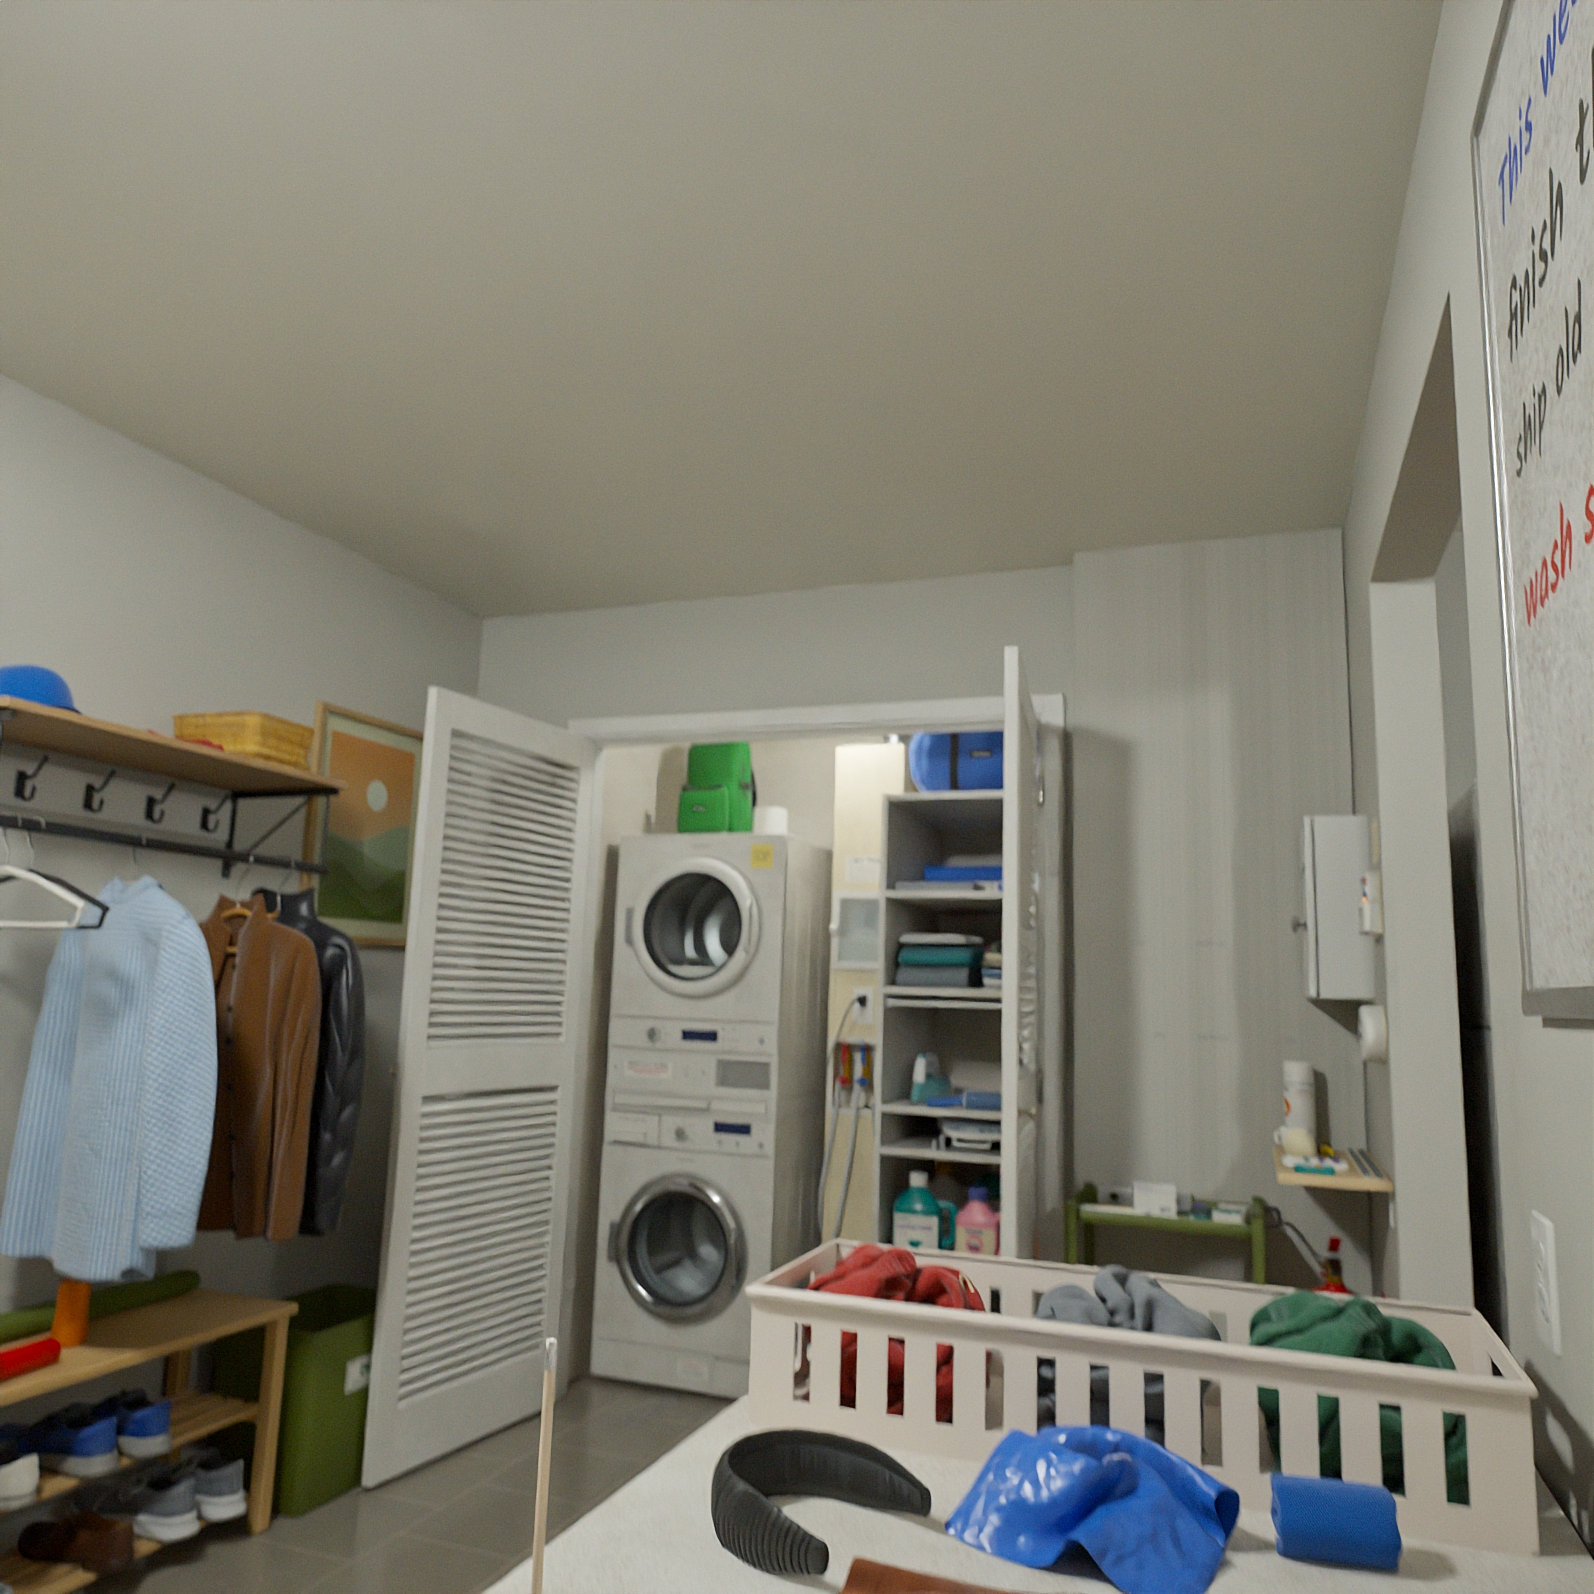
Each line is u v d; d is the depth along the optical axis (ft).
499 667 13.272
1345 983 8.598
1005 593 11.388
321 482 9.902
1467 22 4.365
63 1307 7.864
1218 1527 3.095
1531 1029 3.779
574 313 7.295
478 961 10.944
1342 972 8.616
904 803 12.445
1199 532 10.321
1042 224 6.313
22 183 6.262
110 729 7.729
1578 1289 3.303
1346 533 9.868
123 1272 7.292
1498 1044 4.294
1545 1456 3.742
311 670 10.953
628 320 7.351
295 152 5.957
